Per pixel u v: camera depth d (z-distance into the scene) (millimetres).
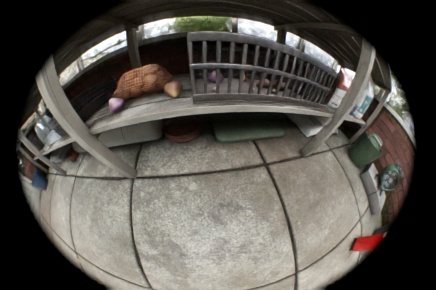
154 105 221
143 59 393
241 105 214
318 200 313
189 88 296
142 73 202
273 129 572
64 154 400
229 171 435
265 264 157
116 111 199
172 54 422
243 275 128
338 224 194
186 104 215
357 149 386
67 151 445
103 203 281
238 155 484
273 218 294
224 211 324
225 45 413
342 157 466
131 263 113
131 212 296
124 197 325
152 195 350
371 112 265
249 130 557
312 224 243
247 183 396
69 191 244
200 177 413
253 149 509
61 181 256
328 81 158
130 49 248
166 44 347
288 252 178
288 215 297
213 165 450
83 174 354
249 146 521
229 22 258
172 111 200
